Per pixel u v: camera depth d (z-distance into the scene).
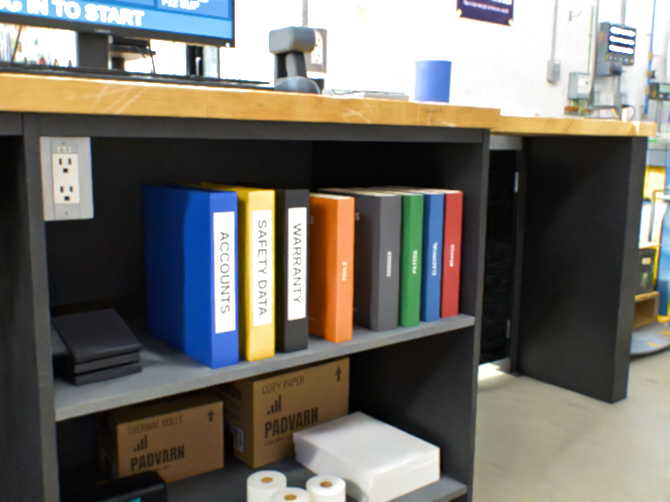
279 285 1.208
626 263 2.246
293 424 1.677
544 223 2.461
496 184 2.431
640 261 3.100
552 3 3.779
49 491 0.957
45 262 0.913
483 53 3.485
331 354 1.248
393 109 1.235
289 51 1.473
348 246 1.266
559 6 3.821
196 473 1.579
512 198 2.498
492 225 2.448
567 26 3.891
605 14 4.107
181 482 1.546
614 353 2.284
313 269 1.315
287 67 1.507
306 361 1.214
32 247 0.901
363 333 1.348
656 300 3.205
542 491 1.724
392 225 1.344
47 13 1.135
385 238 1.337
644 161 2.232
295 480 1.562
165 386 1.049
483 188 1.447
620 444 2.002
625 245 2.227
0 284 1.073
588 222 2.320
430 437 1.633
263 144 1.819
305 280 1.218
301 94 1.108
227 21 1.339
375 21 3.023
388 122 1.231
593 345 2.344
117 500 1.351
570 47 3.934
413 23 3.163
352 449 1.558
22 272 0.947
